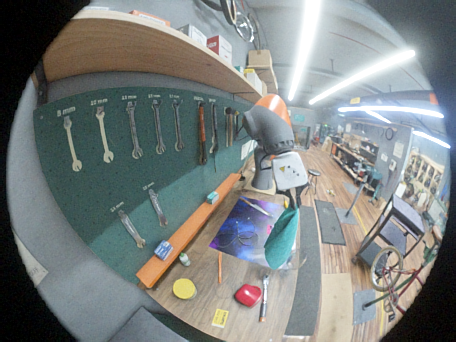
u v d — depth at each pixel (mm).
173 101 436
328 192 2583
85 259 166
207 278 501
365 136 2729
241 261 595
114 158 277
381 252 459
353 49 851
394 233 510
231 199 1107
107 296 189
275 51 2504
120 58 140
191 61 291
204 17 342
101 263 224
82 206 183
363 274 697
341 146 4152
